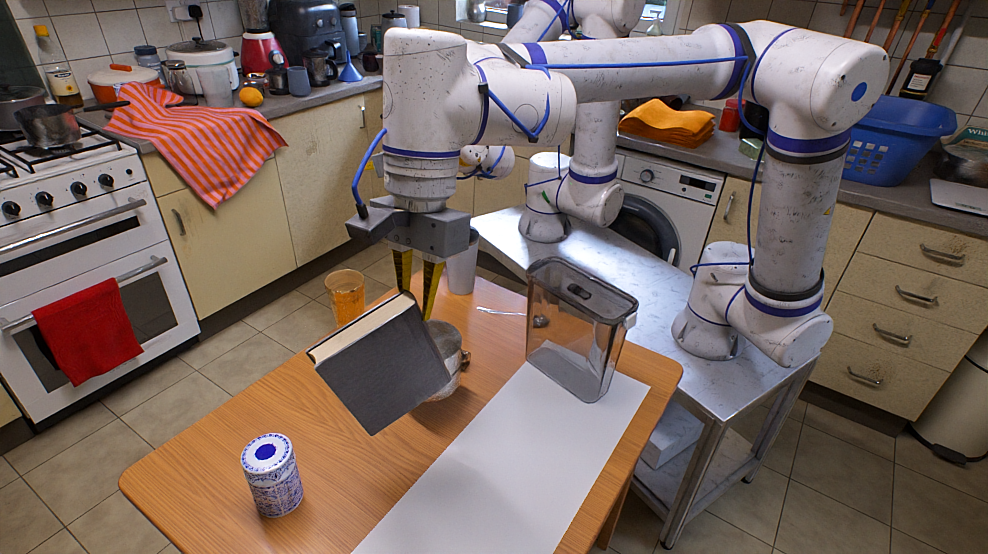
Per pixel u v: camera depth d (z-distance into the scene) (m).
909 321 1.767
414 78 0.610
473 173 1.240
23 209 1.575
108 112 1.982
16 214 1.535
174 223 1.963
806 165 0.949
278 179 2.272
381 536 0.865
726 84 0.945
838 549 1.666
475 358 1.216
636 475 1.676
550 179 1.805
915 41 1.897
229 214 2.137
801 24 2.054
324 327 2.423
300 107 2.214
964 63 1.854
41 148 1.747
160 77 2.182
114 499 1.703
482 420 1.068
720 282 1.359
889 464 1.936
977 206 1.573
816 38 0.871
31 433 1.871
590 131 1.606
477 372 1.179
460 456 0.996
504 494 0.935
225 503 0.902
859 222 1.716
